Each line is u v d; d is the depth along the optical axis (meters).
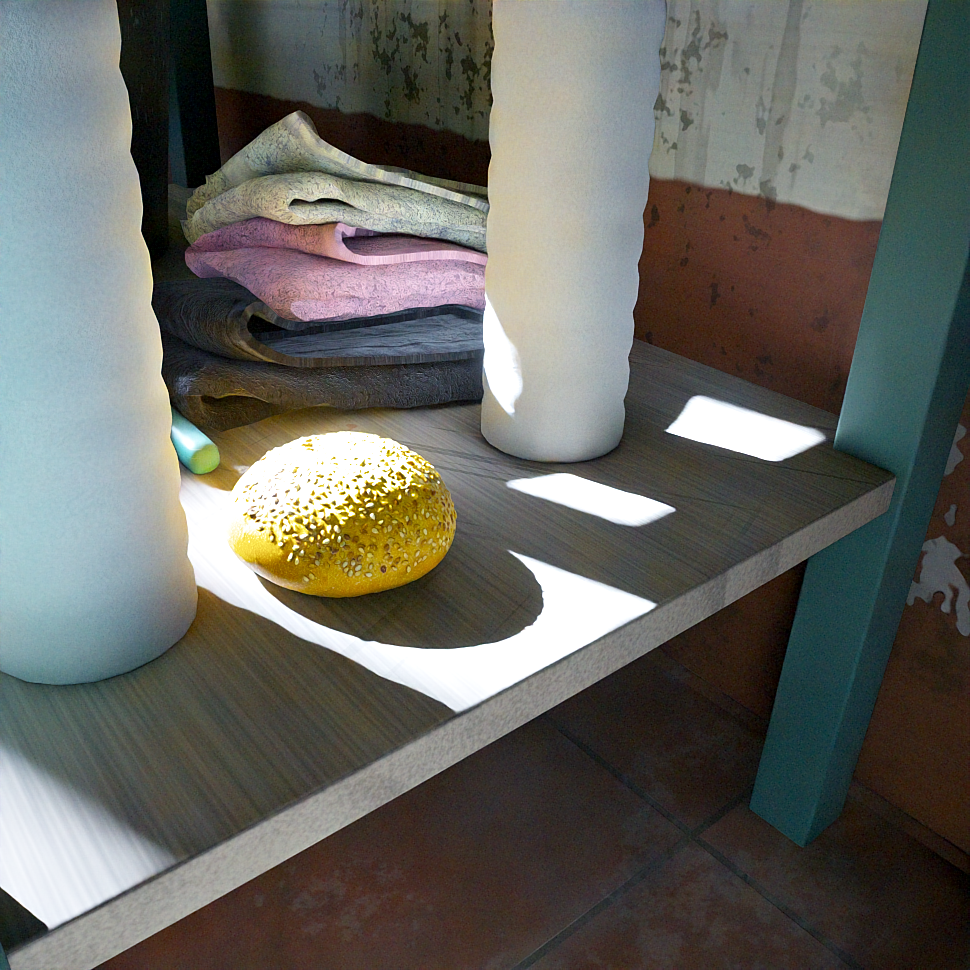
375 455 0.292
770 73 0.430
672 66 0.471
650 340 0.537
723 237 0.478
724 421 0.411
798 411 0.424
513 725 0.259
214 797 0.214
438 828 0.476
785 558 0.331
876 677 0.436
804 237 0.441
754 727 0.549
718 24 0.444
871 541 0.388
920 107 0.322
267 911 0.430
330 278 0.423
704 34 0.451
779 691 0.452
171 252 0.639
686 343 0.517
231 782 0.218
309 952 0.412
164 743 0.229
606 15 0.293
